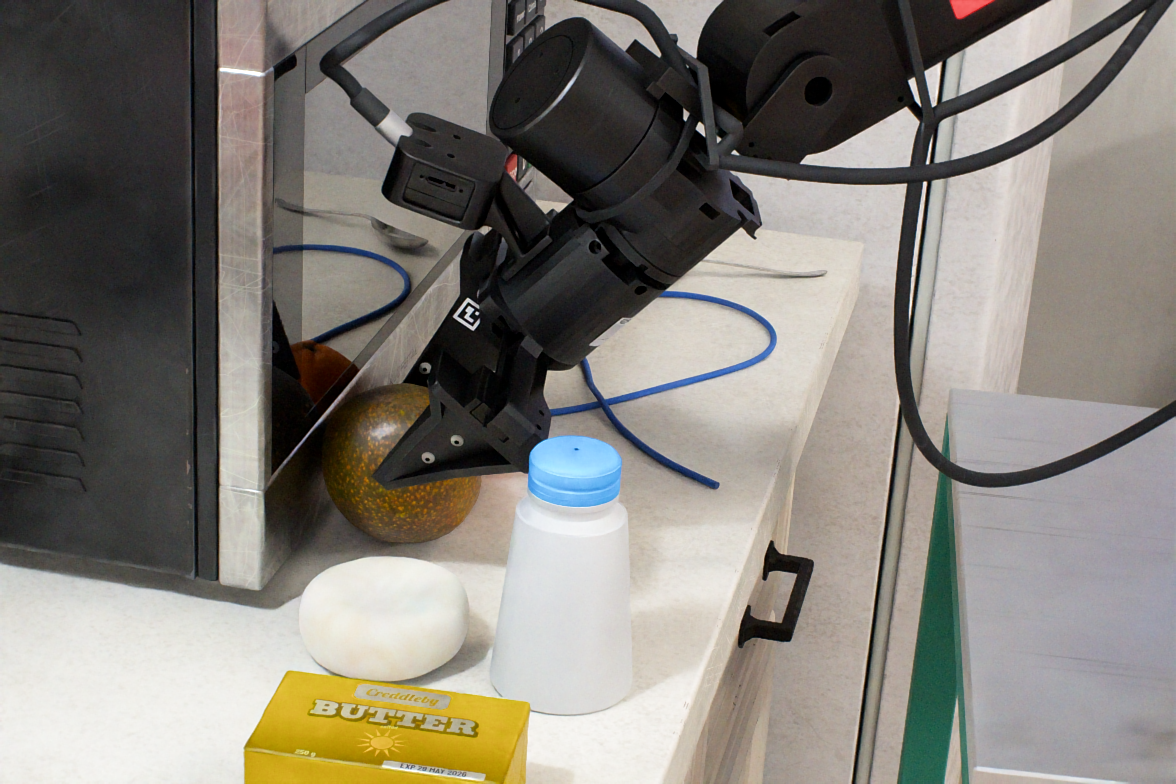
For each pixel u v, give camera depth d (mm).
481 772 839
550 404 1255
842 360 1658
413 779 837
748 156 953
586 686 951
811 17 944
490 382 981
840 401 1670
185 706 943
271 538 1011
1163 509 1279
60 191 956
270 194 945
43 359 989
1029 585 1184
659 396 1274
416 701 882
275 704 874
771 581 1501
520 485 1158
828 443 1685
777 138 954
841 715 1767
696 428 1237
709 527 1127
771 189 1622
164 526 1007
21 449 1007
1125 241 2916
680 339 1355
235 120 927
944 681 1474
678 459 1198
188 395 980
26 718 927
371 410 1040
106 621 1004
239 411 977
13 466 1013
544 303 993
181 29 917
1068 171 2899
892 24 961
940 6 965
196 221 949
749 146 956
